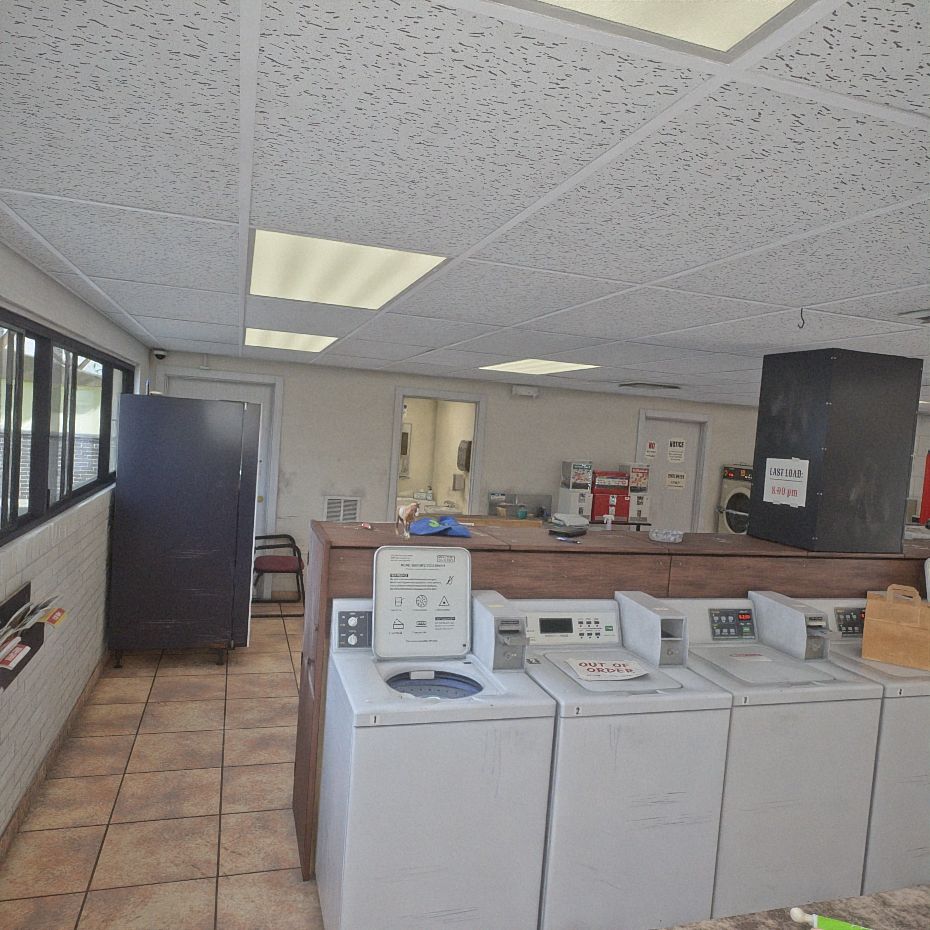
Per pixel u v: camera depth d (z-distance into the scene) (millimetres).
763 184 1357
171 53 1028
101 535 4515
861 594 3525
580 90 1048
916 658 2997
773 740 2601
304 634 3163
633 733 2403
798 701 2620
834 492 3389
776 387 3671
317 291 2889
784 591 3383
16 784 2921
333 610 2678
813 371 3439
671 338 3440
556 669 2638
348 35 945
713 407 8150
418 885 2229
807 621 2983
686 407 8044
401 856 2205
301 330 4216
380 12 888
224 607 4979
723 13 840
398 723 2168
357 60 1008
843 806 2725
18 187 1751
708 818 2523
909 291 2138
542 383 7120
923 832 2862
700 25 867
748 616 3224
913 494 7241
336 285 2729
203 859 2844
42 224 2107
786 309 2528
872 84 973
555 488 7638
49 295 2986
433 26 910
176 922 2485
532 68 995
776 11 828
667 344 3663
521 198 1551
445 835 2243
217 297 3227
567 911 2380
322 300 3101
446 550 2787
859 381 3383
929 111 1039
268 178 1543
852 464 3409
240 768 3592
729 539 3621
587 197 1510
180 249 2301
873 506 3466
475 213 1680
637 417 7868
